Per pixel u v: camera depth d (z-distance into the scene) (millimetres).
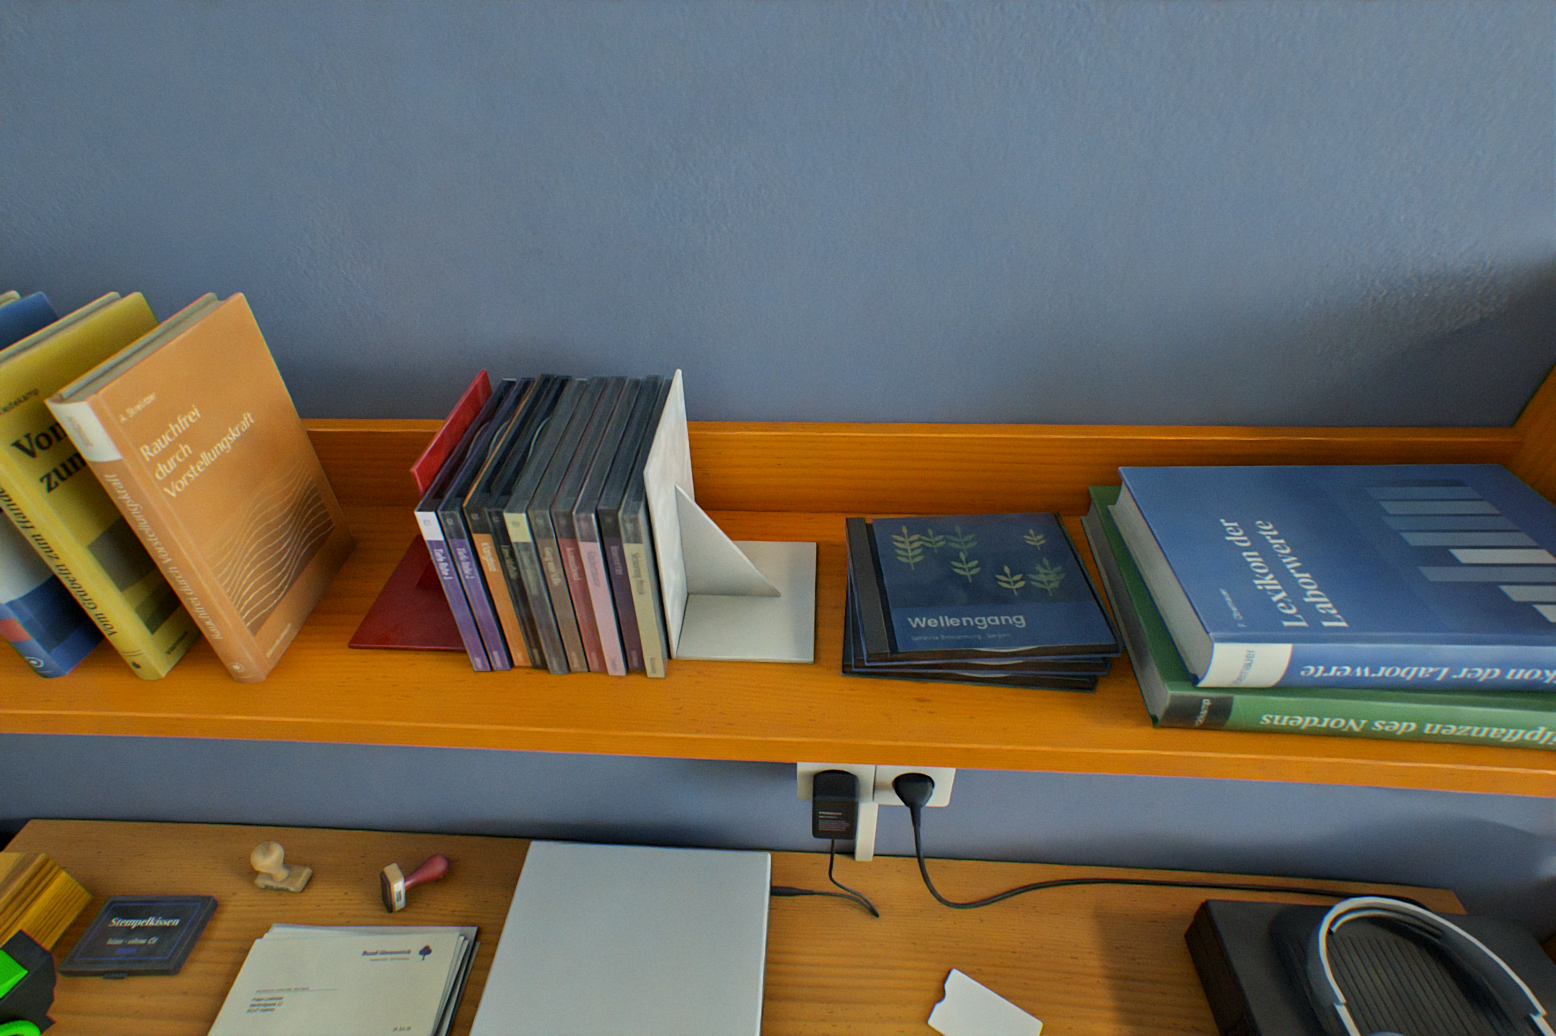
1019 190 466
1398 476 507
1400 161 444
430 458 433
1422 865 857
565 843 883
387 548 588
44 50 461
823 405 565
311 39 445
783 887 861
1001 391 548
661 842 944
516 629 473
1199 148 446
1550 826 797
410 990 810
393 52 446
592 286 522
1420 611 416
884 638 459
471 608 461
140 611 479
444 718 464
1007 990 804
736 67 438
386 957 836
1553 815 786
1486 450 530
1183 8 407
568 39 435
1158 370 530
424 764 879
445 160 480
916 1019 786
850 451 566
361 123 470
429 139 473
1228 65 421
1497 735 414
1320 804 806
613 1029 737
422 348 560
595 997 759
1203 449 544
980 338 525
